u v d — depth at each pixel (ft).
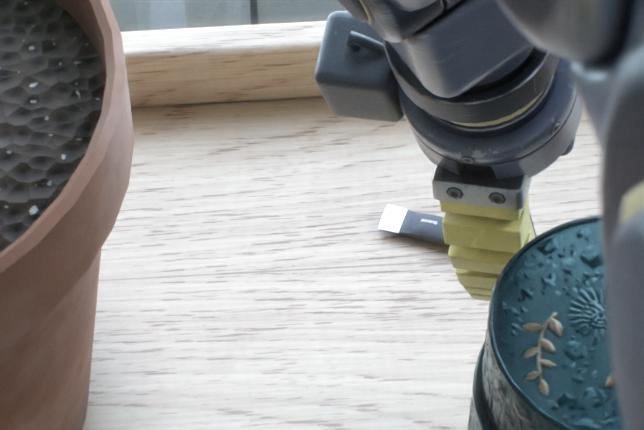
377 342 1.932
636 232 0.305
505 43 1.343
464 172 1.557
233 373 1.906
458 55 1.315
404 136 2.136
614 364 0.347
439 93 1.367
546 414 1.388
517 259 1.497
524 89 1.415
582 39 0.373
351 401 1.881
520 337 1.443
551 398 1.402
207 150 2.124
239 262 2.009
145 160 2.115
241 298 1.974
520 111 1.472
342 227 2.042
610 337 0.346
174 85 2.140
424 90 1.425
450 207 1.579
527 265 1.492
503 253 1.634
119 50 1.514
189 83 2.139
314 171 2.100
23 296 1.397
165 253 2.019
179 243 2.028
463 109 1.421
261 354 1.923
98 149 1.434
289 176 2.095
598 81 0.392
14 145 1.530
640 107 0.308
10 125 1.545
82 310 1.608
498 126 1.483
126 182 1.523
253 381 1.899
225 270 2.001
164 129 2.148
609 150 0.340
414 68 1.352
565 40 0.380
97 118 1.552
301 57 2.116
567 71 1.505
